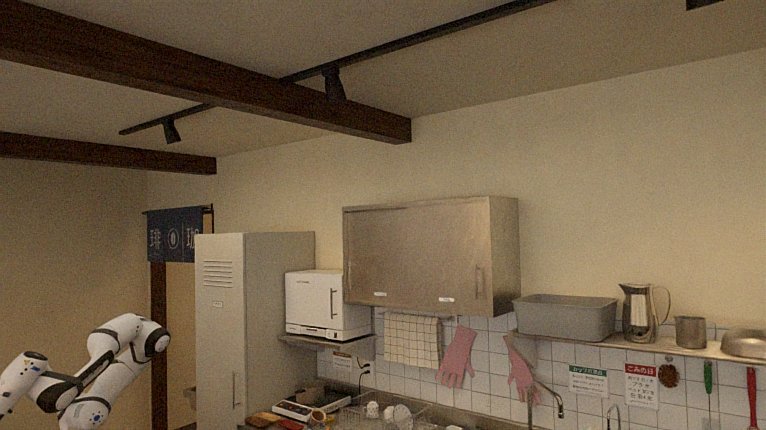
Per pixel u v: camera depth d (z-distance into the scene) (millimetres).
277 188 3272
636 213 1927
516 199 2209
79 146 2967
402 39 1520
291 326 2762
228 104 1767
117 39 1414
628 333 1767
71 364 3848
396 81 1962
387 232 2346
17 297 3588
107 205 4108
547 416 2126
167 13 1321
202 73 1627
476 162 2362
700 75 1800
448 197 2456
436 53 1665
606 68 1865
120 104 2197
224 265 2714
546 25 1459
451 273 2103
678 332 1681
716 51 1712
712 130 1776
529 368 2178
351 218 2491
